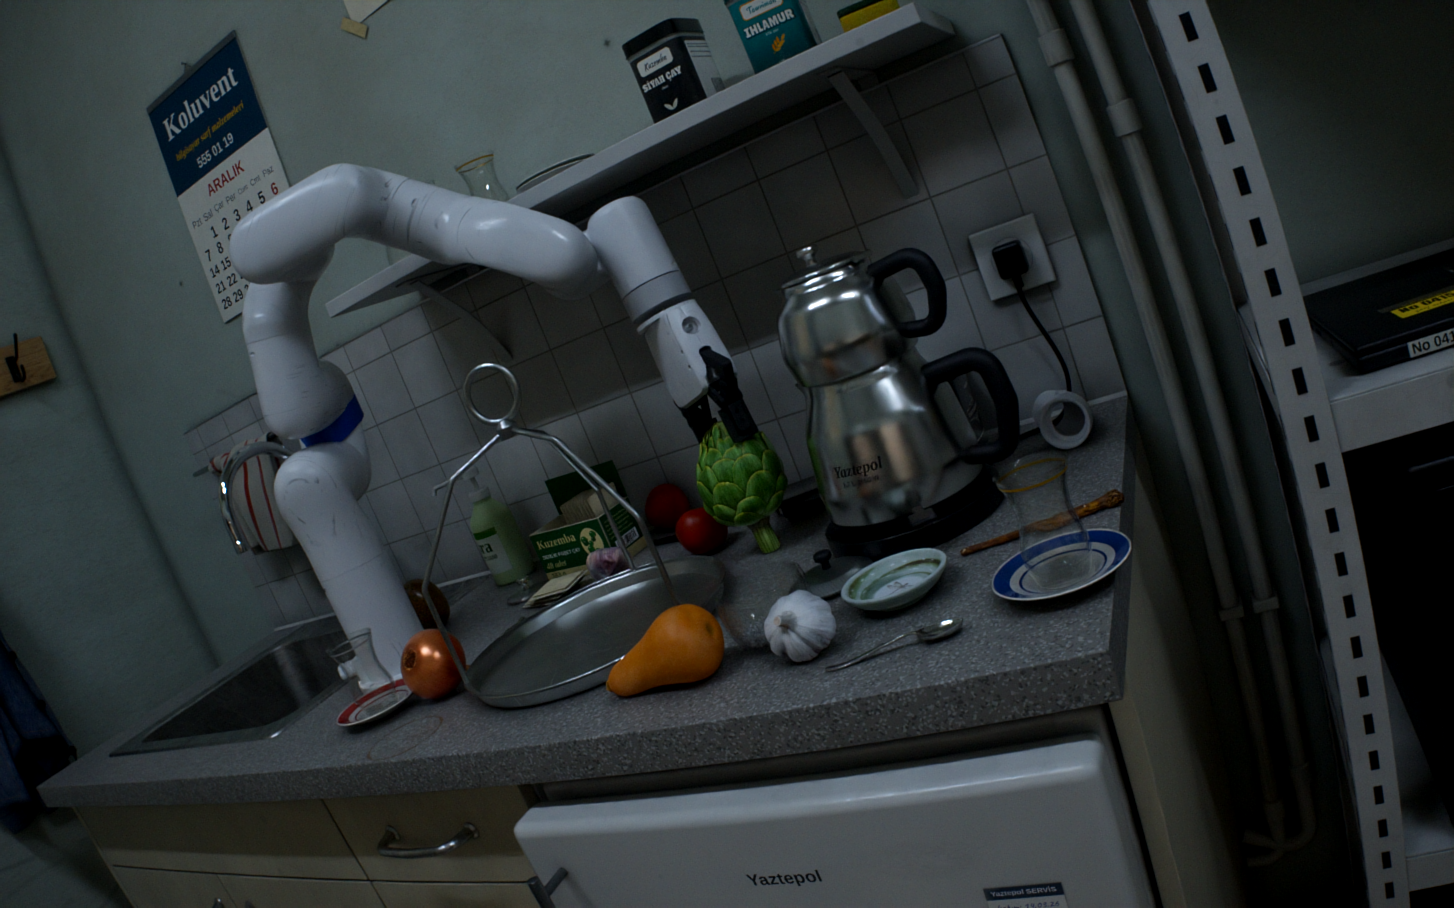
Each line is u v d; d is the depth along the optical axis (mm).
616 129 1299
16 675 1543
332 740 1074
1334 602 700
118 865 1449
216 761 1166
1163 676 833
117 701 1851
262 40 1483
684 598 1073
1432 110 911
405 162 1448
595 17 1257
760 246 1267
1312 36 940
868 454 931
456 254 1074
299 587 1857
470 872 1017
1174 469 1160
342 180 1026
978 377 1213
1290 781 1187
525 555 1504
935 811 682
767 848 755
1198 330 1063
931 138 1139
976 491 955
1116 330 1136
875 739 706
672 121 1054
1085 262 1123
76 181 1786
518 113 1348
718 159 1250
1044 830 653
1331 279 980
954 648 711
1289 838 1213
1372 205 972
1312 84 958
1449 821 747
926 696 677
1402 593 797
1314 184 992
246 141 1558
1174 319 1104
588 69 1286
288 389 1141
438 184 1437
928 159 1149
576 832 836
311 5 1424
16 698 1521
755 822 750
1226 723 1232
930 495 931
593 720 850
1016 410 920
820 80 1067
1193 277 1080
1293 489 1090
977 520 937
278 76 1493
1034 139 1093
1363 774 730
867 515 950
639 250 1087
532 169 1368
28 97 1779
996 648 683
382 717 1079
